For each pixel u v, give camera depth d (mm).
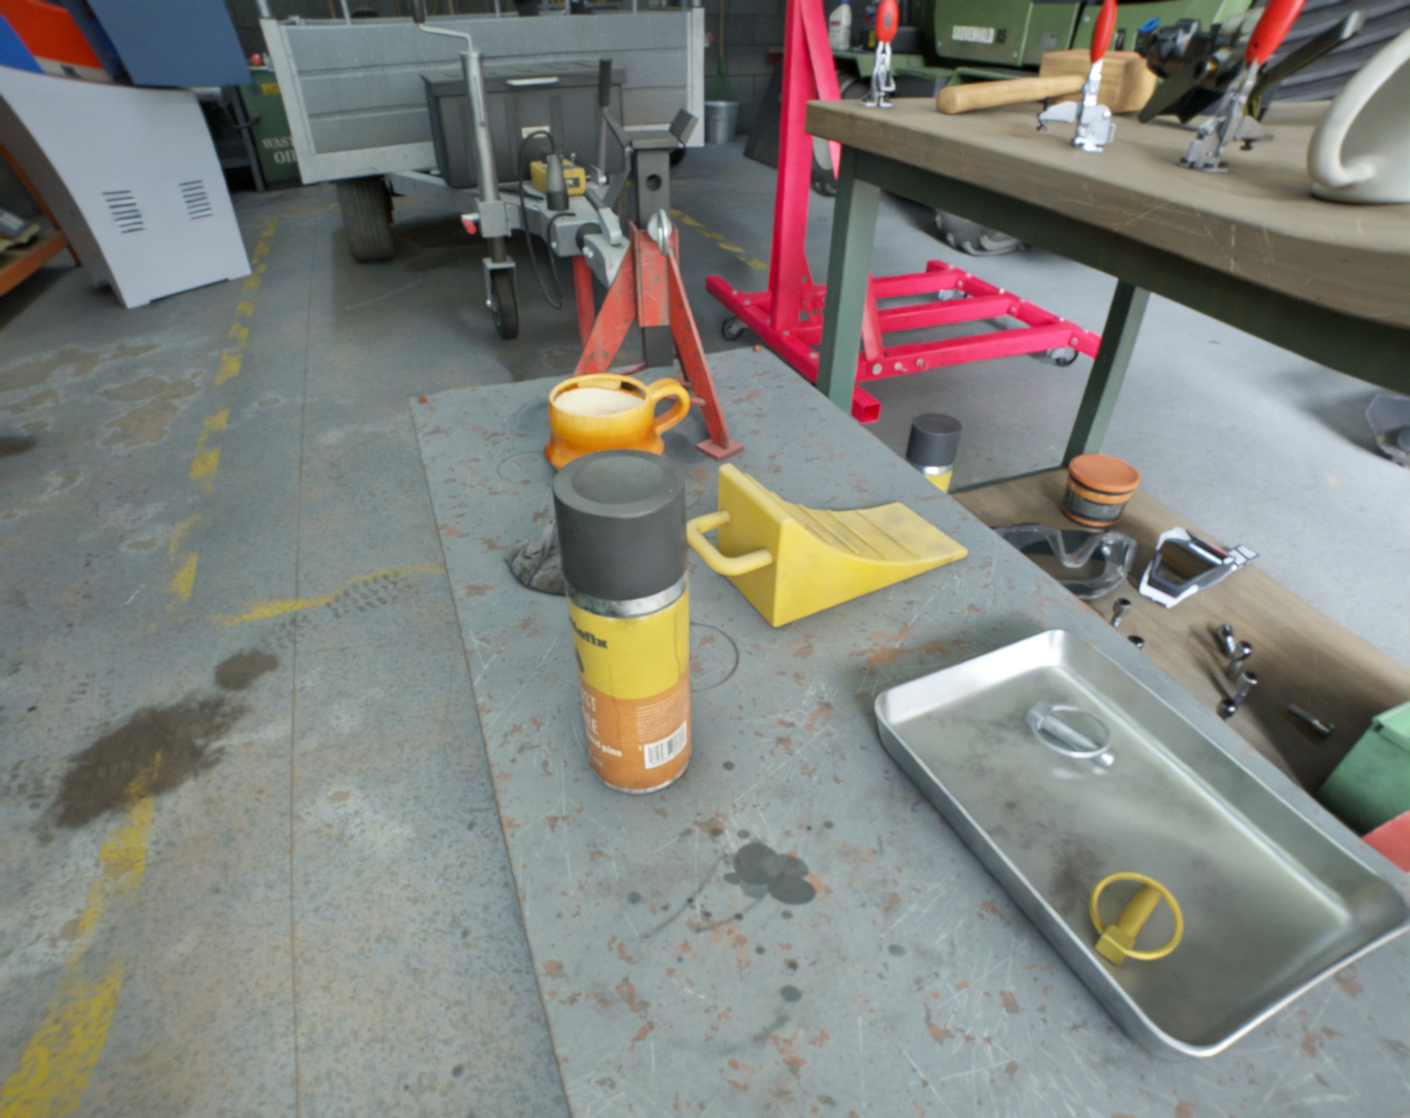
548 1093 788
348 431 1963
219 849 1010
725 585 620
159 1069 796
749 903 406
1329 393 2185
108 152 2593
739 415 867
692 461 783
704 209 3875
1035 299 2779
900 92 3344
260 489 1740
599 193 1983
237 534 1598
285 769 1118
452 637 1345
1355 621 1377
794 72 1774
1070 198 580
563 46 2254
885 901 407
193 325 2630
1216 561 1007
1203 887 406
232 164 4321
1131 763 474
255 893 961
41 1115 780
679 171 4669
